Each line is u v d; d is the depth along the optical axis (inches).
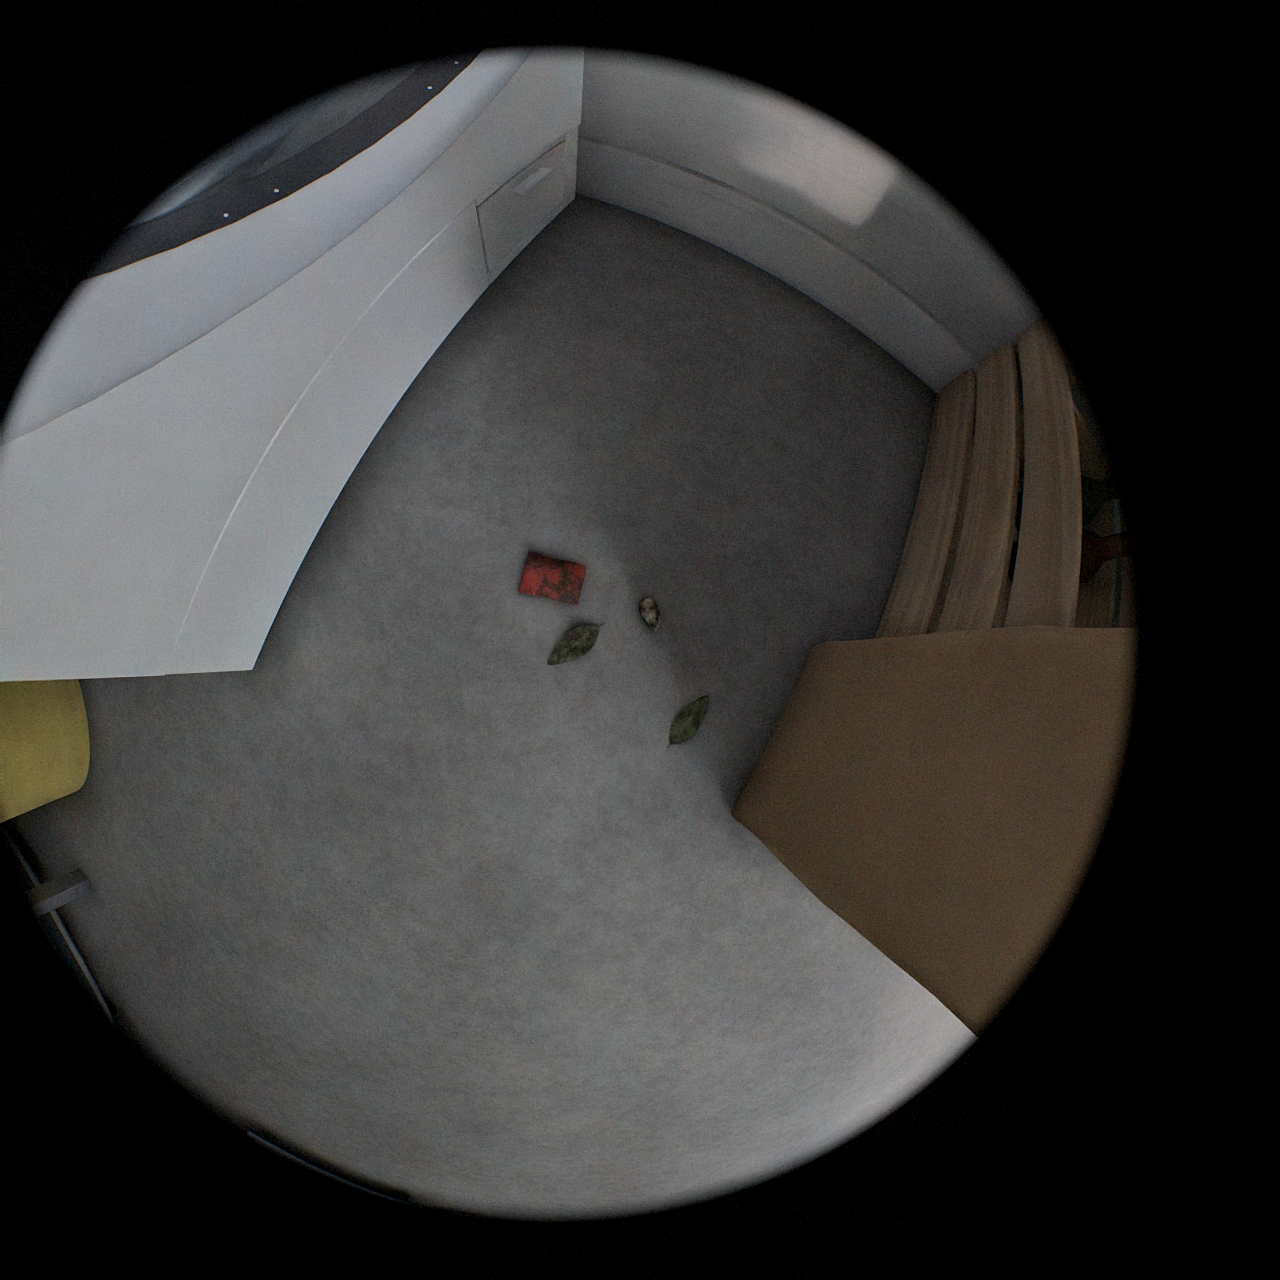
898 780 8.46
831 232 12.10
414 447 15.70
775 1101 14.56
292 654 15.46
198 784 15.29
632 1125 14.60
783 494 15.61
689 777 15.29
